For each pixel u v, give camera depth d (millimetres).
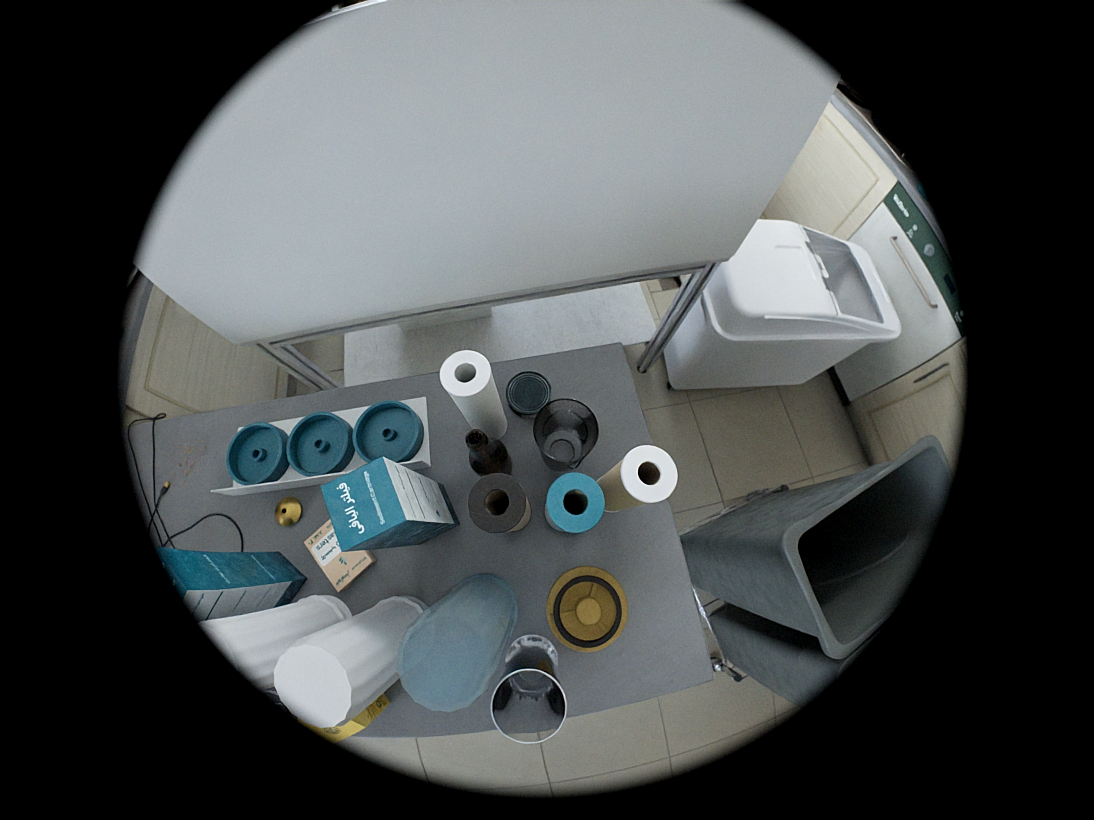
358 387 711
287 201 548
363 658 332
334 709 285
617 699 509
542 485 640
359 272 736
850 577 810
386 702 492
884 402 1345
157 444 657
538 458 658
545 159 592
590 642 521
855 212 1320
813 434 1588
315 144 478
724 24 420
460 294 875
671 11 402
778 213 1765
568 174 628
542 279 887
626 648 539
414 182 579
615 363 733
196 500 616
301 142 469
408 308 882
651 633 547
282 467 629
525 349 1489
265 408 692
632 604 565
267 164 482
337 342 1768
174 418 681
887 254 1218
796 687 702
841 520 1032
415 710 499
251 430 652
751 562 788
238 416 685
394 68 415
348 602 561
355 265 716
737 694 1187
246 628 346
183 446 657
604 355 740
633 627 551
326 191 553
